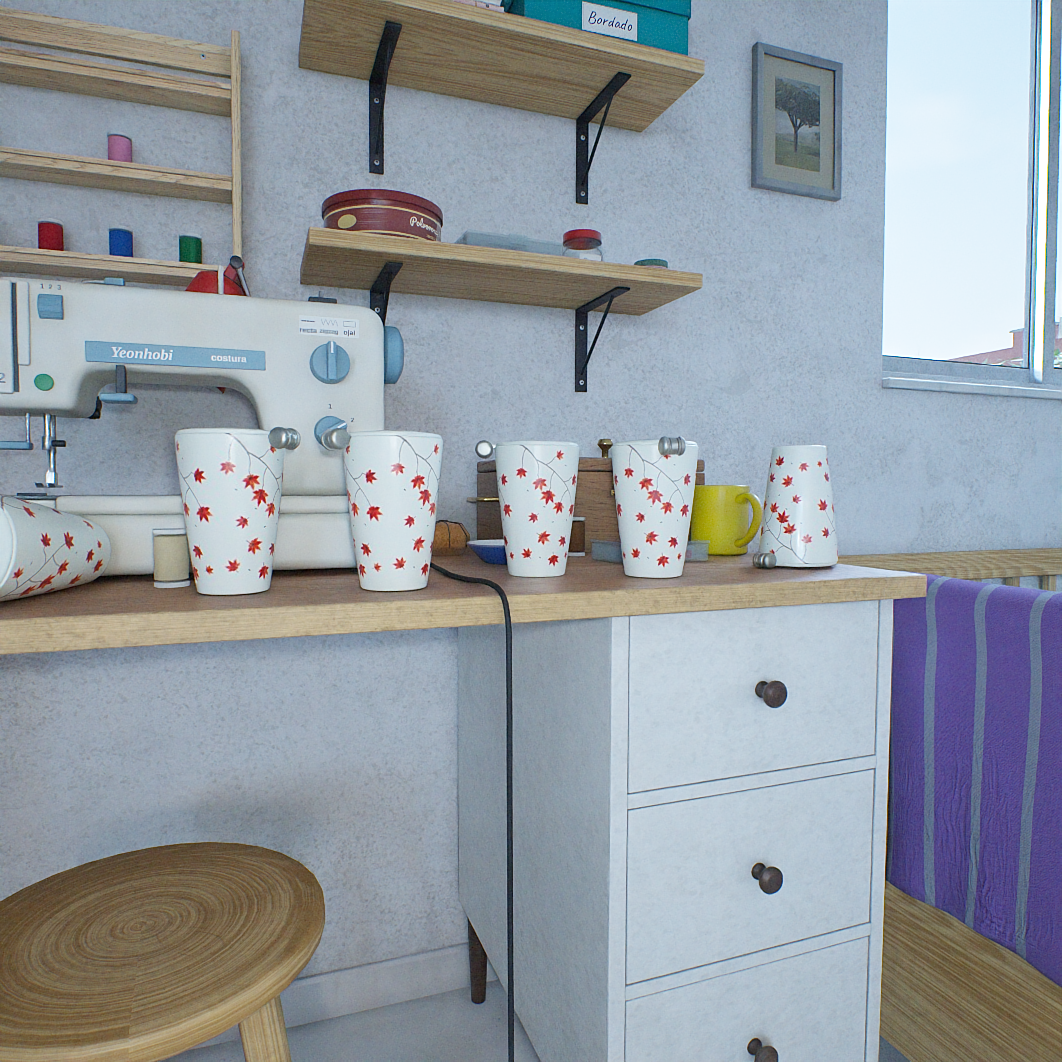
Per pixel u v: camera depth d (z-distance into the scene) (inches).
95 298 28.26
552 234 49.58
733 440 55.27
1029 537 66.74
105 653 41.50
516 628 36.98
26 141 39.07
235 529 23.97
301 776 45.52
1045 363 70.55
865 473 59.78
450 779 48.84
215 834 43.94
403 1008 47.23
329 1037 44.64
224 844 32.04
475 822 44.51
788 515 33.08
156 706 42.53
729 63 53.72
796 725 30.27
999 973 34.76
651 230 52.13
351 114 44.76
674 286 44.50
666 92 46.20
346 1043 44.16
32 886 28.46
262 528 24.58
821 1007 31.45
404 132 45.91
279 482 25.19
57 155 37.66
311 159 44.09
